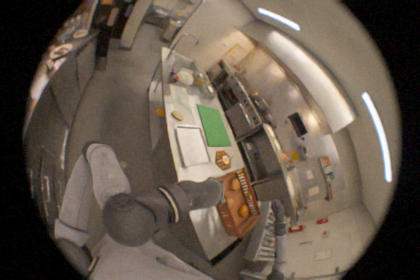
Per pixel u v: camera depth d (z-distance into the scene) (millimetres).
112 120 1181
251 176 2680
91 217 531
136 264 99
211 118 1089
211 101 1266
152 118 1415
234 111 2755
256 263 1207
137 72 1783
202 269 919
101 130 1023
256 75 3025
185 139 796
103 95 1156
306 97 1951
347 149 1304
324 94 1115
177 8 3047
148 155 1381
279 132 2614
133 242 64
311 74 1217
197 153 810
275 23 1366
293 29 1040
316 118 1855
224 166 910
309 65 1202
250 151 2721
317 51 955
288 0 429
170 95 891
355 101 687
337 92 929
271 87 2721
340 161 1433
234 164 1025
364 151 742
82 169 148
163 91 860
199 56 2897
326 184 1626
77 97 677
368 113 454
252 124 2405
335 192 1411
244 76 3307
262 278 776
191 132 862
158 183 1051
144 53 2146
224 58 3199
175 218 130
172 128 767
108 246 104
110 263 61
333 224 1005
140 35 2376
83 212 105
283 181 1866
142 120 1522
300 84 1972
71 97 528
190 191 164
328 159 1572
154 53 2415
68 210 67
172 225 880
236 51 2995
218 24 1974
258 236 1017
